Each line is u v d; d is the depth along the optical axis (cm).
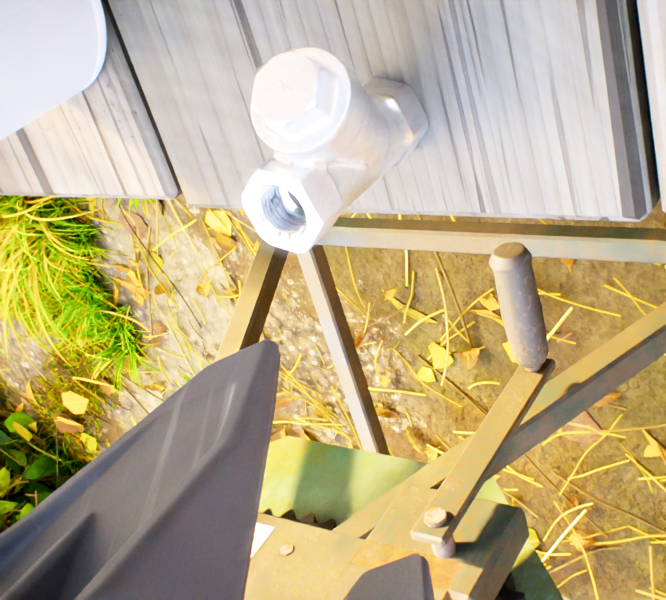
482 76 29.5
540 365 77.0
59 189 43.8
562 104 28.7
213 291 179.8
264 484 92.5
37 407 241.8
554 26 27.4
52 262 193.1
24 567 12.6
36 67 33.7
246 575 11.0
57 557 11.7
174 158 38.7
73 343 210.9
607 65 27.3
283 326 175.0
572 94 28.3
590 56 27.4
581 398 79.4
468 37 29.0
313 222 27.2
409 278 152.4
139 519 12.2
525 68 28.6
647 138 28.7
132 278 189.2
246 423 12.6
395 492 74.3
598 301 136.2
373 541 70.4
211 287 174.4
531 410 78.0
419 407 168.5
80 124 40.5
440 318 153.9
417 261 149.5
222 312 181.9
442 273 148.3
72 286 192.4
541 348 75.3
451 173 32.1
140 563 9.1
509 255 71.6
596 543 162.9
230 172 37.5
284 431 193.6
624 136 28.2
